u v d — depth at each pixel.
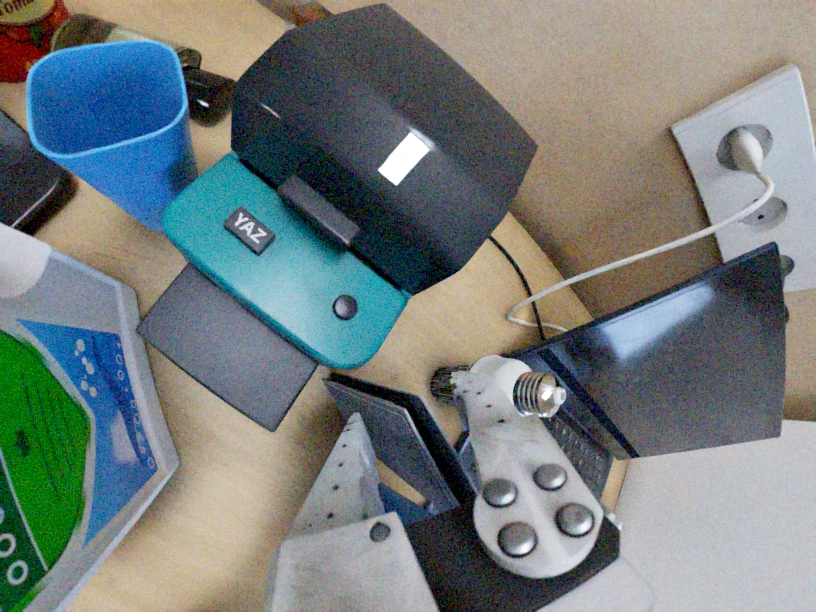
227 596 0.130
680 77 0.127
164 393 0.142
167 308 0.112
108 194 0.092
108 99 0.086
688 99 0.134
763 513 0.198
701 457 0.300
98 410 0.079
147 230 0.147
